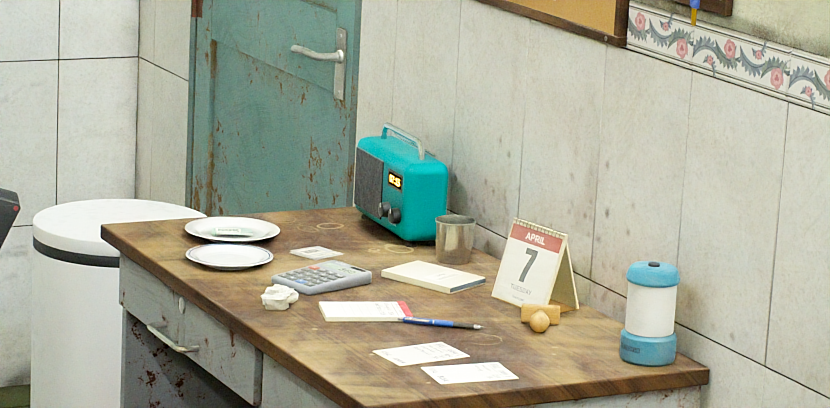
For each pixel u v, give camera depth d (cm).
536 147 415.5
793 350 352.5
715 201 368.1
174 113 564.9
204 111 549.0
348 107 481.7
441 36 444.1
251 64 526.6
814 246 346.5
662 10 377.6
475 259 427.9
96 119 582.2
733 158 363.2
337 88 484.7
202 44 547.6
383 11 464.6
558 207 410.2
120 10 578.7
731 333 366.5
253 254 420.0
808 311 348.7
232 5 531.0
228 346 394.9
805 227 348.2
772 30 352.4
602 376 364.1
